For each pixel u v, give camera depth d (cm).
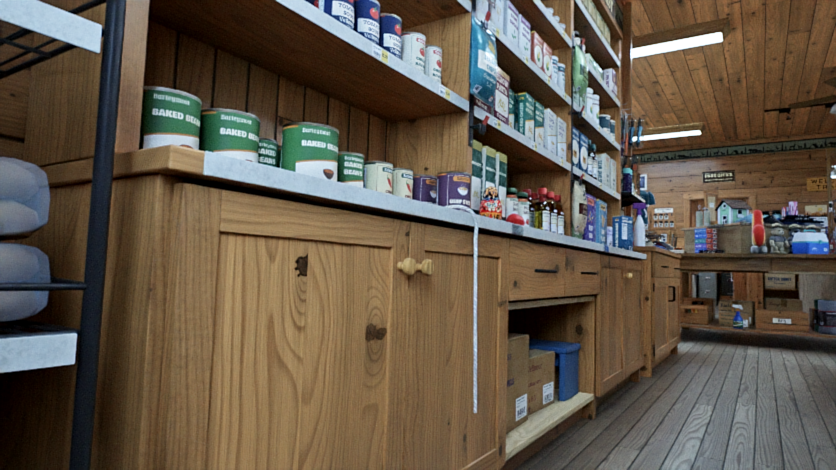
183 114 79.0
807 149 864.3
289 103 133.5
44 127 81.3
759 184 896.7
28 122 84.7
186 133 79.5
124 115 70.6
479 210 159.4
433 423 111.8
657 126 854.5
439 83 143.5
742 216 529.0
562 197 237.8
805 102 627.9
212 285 66.6
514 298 147.8
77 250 72.4
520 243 152.2
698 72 626.4
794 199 868.4
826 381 326.0
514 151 204.2
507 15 185.3
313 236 81.8
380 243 96.2
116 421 63.7
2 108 83.4
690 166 956.6
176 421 62.2
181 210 63.3
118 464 62.7
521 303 157.8
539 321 238.8
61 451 70.3
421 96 143.2
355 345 90.8
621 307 263.2
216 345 67.7
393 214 102.3
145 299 62.5
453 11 156.9
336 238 86.2
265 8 97.0
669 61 597.2
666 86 675.3
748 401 265.3
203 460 65.1
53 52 64.4
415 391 105.0
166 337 62.8
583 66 235.6
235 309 70.2
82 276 71.1
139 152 64.0
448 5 153.5
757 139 903.6
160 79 104.7
